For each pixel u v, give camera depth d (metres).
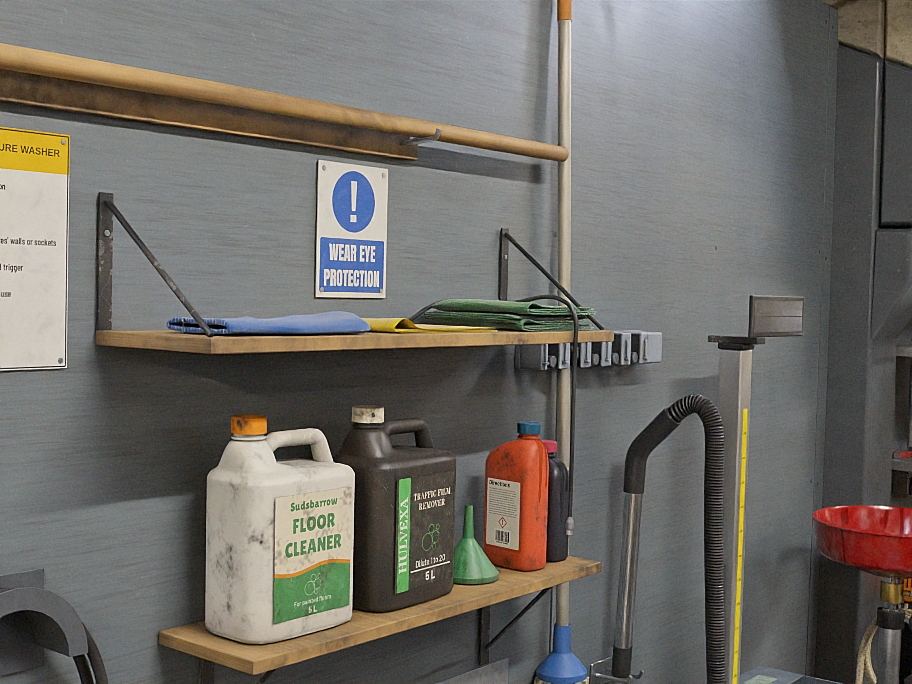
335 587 1.622
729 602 2.460
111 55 1.500
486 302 1.879
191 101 1.578
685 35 2.599
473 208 2.067
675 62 2.570
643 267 2.504
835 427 3.261
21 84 1.389
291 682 1.787
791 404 3.102
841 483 3.253
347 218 1.827
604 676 2.411
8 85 1.376
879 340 3.234
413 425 1.812
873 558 2.729
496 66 2.098
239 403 1.687
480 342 1.731
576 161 2.299
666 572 2.638
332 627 1.631
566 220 2.214
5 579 1.414
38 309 1.434
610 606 2.465
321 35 1.775
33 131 1.418
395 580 1.709
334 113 1.712
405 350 1.949
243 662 1.484
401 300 1.936
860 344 3.214
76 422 1.486
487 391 2.119
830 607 3.276
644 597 2.570
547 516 2.054
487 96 2.083
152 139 1.554
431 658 2.034
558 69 2.216
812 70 3.116
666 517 2.626
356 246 1.845
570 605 2.351
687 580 2.714
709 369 2.748
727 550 2.462
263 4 1.687
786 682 2.670
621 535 2.485
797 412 3.133
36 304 1.432
